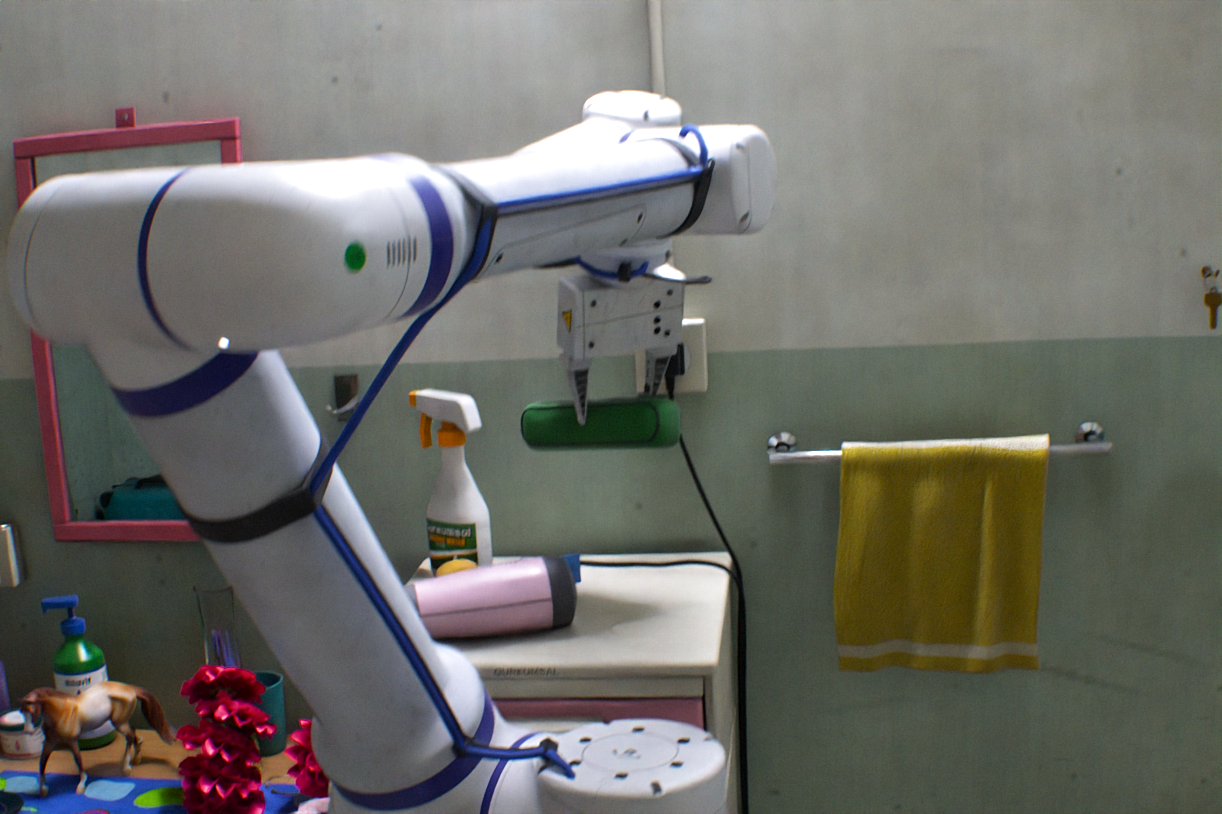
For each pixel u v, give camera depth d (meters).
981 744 1.997
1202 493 1.906
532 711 1.620
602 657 1.613
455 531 1.875
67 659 1.999
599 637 1.673
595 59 1.882
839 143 1.872
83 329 1.023
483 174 1.127
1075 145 1.843
